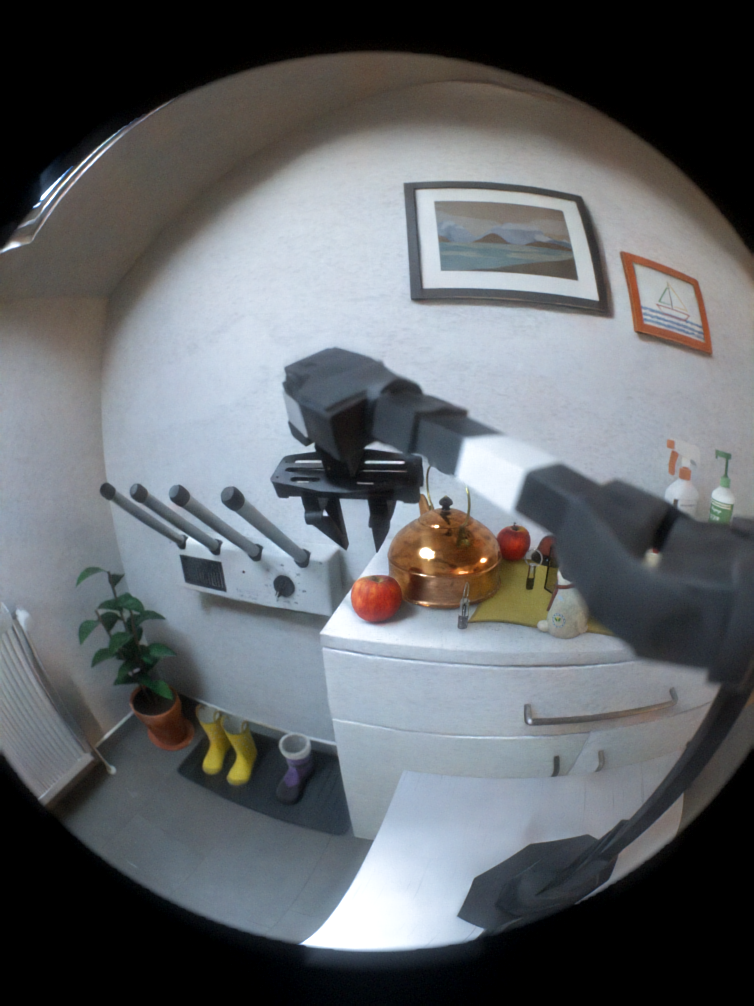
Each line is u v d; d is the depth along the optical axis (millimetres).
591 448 696
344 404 231
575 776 367
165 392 924
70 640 859
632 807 247
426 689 475
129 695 1093
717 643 74
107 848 293
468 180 590
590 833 238
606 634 427
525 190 547
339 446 239
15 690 458
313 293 759
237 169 691
